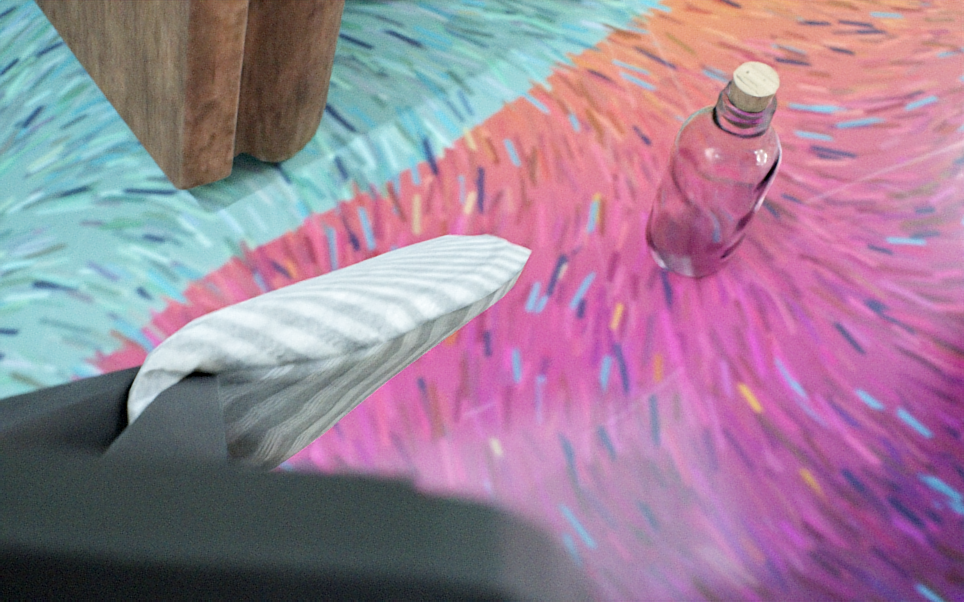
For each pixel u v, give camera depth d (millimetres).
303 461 318
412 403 329
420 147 391
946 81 415
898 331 347
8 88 407
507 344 342
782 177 384
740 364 339
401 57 418
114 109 400
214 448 70
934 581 298
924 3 442
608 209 375
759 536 306
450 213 373
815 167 387
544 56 419
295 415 116
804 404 331
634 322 348
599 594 296
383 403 329
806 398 332
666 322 348
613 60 418
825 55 421
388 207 374
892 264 362
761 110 283
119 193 377
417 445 321
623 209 375
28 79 410
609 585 297
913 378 337
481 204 376
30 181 380
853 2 441
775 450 322
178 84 317
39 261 359
